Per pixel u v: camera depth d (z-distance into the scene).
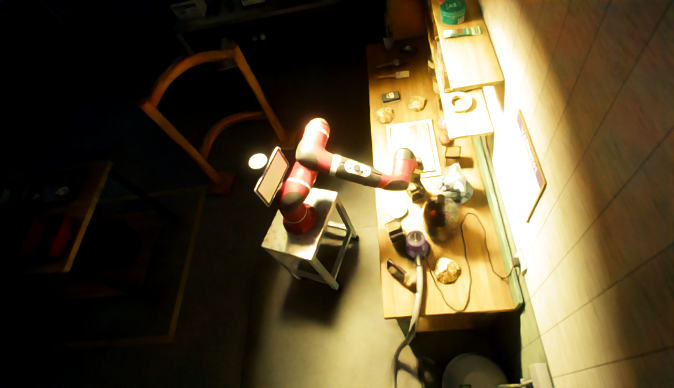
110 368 2.623
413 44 2.536
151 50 4.714
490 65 1.398
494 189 1.753
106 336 2.758
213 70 3.948
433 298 1.628
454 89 1.381
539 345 1.340
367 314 2.485
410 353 2.310
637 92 0.610
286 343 2.485
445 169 1.964
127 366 2.608
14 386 2.688
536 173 1.123
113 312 2.852
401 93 2.315
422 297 1.639
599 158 0.757
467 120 1.657
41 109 4.484
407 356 2.305
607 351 0.827
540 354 1.341
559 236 1.023
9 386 2.695
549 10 0.907
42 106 4.514
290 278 2.725
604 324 0.825
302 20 3.469
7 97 4.398
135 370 2.582
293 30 4.051
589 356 0.925
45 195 2.431
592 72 0.743
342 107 3.545
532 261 1.298
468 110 1.686
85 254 2.947
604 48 0.690
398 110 2.245
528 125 1.163
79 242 2.207
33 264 2.152
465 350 2.262
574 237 0.926
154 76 4.401
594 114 0.755
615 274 0.751
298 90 3.790
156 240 2.908
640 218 0.645
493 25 1.420
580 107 0.811
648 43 0.569
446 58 1.463
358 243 2.769
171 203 3.318
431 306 1.612
